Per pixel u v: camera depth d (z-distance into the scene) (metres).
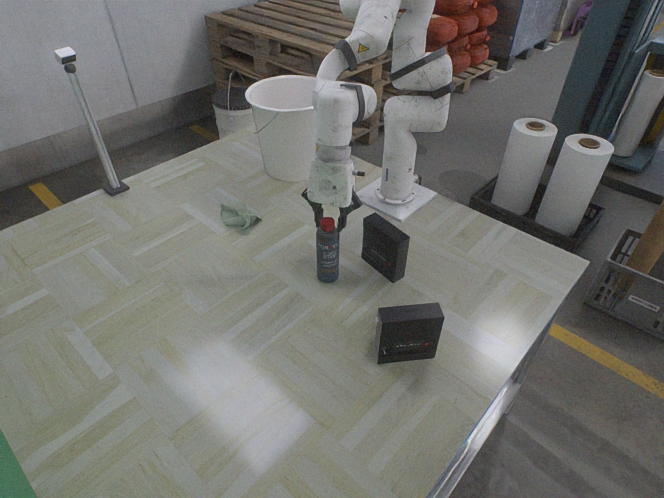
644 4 2.364
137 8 2.855
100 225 1.286
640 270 1.945
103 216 1.319
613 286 2.087
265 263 1.164
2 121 2.604
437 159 3.074
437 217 1.317
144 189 1.428
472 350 0.957
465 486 1.460
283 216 1.320
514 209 2.506
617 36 2.481
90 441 0.807
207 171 1.513
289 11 3.190
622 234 2.014
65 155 2.935
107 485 0.751
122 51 2.904
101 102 2.951
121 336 0.985
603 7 2.490
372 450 0.794
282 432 0.819
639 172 2.824
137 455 0.788
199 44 3.267
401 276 1.113
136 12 2.861
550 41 5.058
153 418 0.840
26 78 2.594
